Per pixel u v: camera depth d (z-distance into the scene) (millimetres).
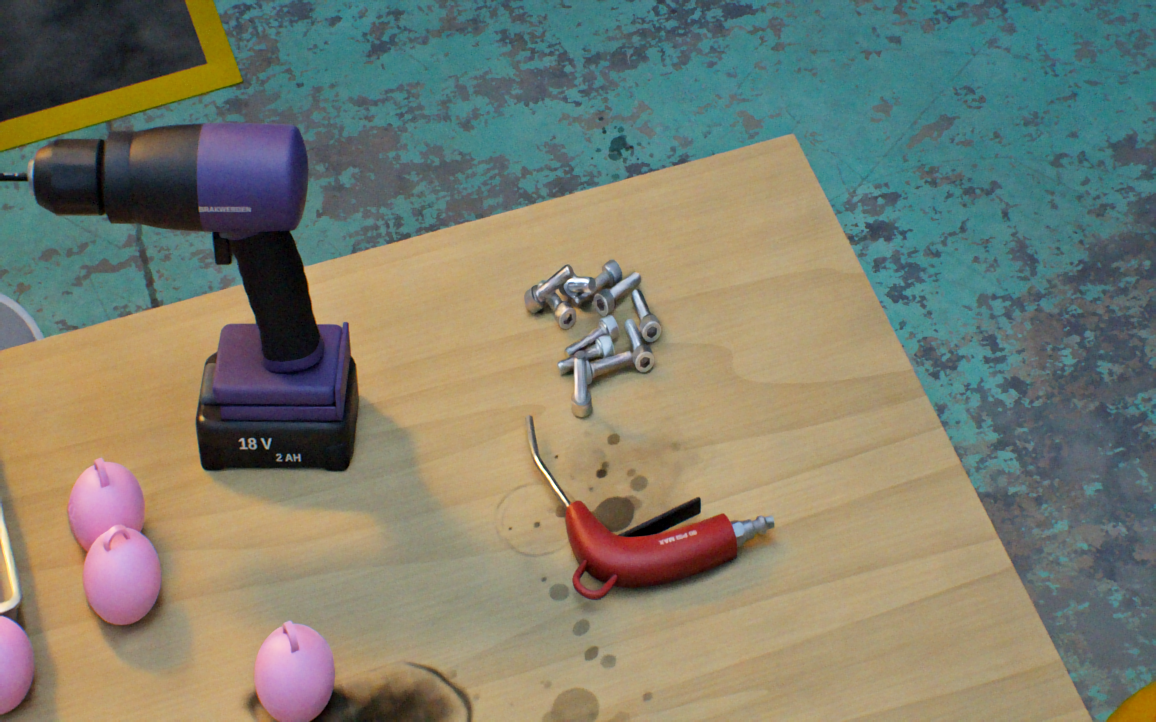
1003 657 2045
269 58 4064
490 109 3975
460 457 2189
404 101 3992
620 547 2089
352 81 4024
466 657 2059
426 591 2101
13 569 2069
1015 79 3986
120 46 4074
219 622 2087
